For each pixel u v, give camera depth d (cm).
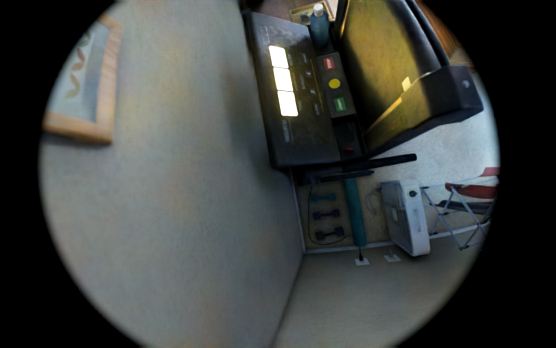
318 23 69.9
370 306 79.5
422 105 35.8
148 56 36.2
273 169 122.0
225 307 44.8
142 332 23.3
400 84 44.4
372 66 56.8
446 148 157.0
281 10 113.0
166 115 39.2
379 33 47.4
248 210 71.2
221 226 51.6
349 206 167.2
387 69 48.6
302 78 72.4
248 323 53.2
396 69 44.4
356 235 161.7
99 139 23.1
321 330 70.0
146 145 33.0
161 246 31.7
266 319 66.0
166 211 34.6
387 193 163.0
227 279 48.7
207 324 37.1
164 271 30.9
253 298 60.2
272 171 118.4
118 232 25.0
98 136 22.9
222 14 83.8
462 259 95.9
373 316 71.9
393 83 47.4
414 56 36.7
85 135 21.3
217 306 42.0
